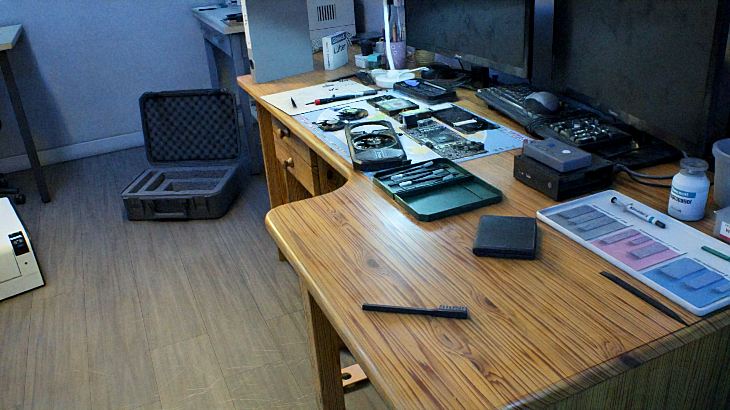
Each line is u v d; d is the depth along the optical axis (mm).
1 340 2075
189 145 3089
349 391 1747
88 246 2663
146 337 2041
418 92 1683
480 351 739
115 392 1805
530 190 1136
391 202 1131
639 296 811
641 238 938
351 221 1073
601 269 881
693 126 1042
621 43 1190
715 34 958
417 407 664
